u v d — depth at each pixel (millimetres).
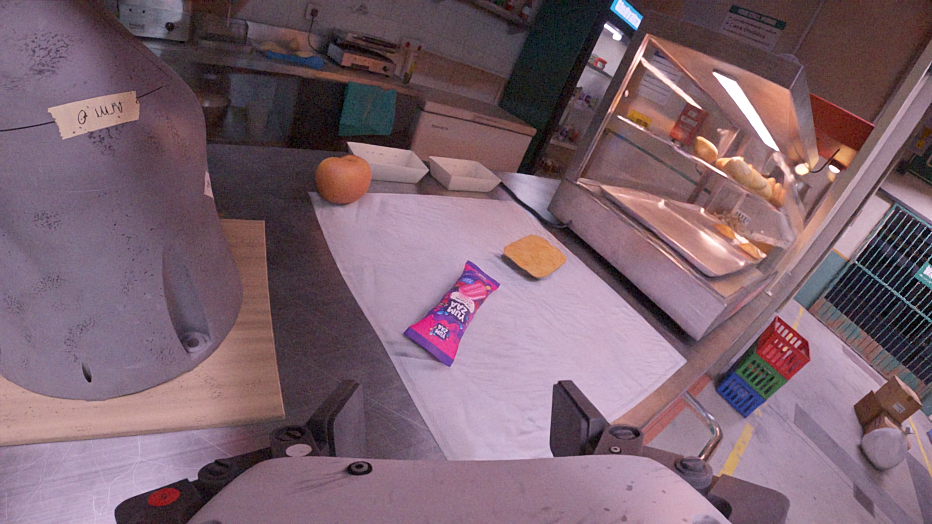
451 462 76
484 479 68
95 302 187
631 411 447
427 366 388
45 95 128
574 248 805
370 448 290
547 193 1064
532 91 2650
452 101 2215
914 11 1270
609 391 463
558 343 507
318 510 53
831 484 1878
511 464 75
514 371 431
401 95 1827
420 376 374
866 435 2400
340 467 70
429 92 2209
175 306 252
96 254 179
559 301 598
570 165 838
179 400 239
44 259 160
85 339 189
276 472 66
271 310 362
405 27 2131
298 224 499
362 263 485
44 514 144
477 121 2173
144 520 59
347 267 466
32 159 134
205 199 261
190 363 259
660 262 695
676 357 597
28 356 173
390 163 784
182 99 209
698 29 575
